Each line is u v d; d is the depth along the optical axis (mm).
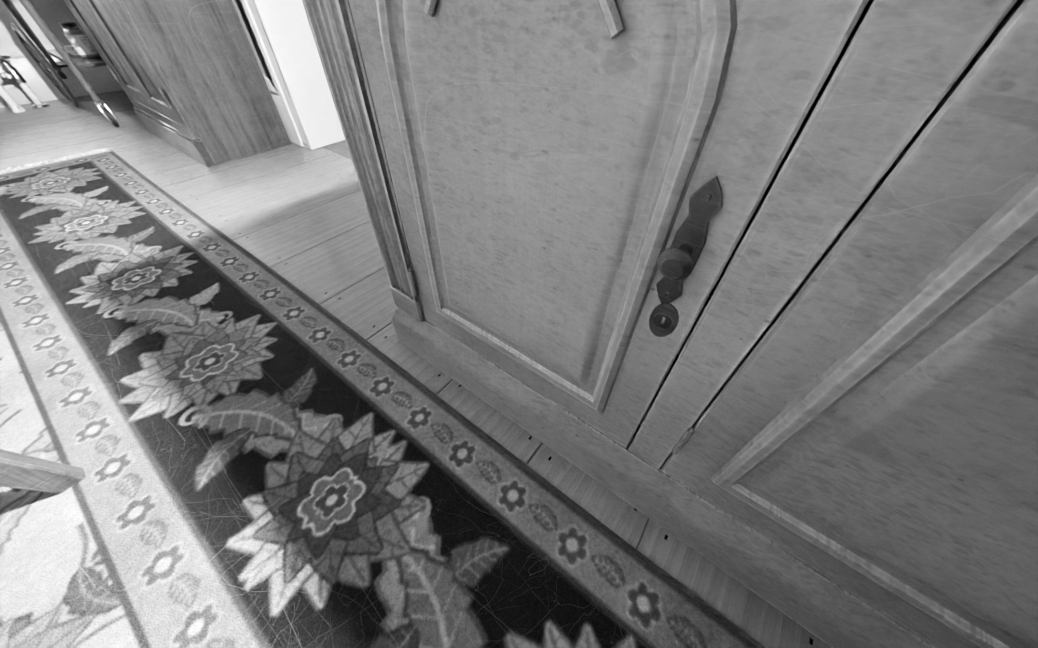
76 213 1063
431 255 495
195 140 1279
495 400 617
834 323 238
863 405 256
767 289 251
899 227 192
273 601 432
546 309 414
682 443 390
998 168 161
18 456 469
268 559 462
